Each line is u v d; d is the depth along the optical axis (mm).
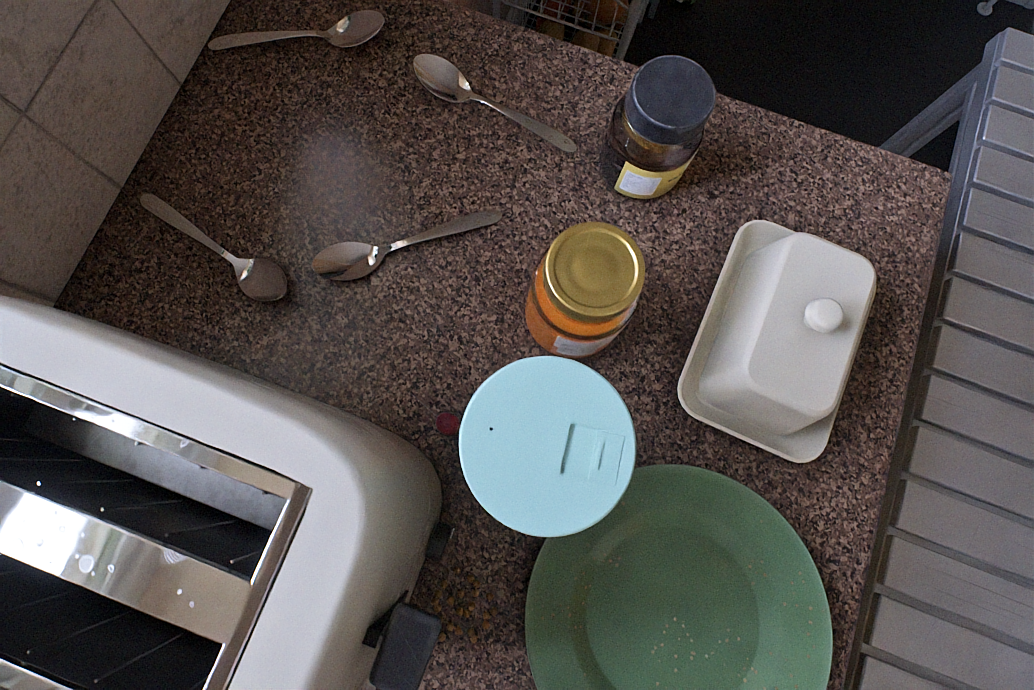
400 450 318
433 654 392
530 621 381
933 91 1560
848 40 1588
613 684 385
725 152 483
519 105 487
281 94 483
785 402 376
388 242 457
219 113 478
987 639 535
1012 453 578
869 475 427
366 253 453
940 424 579
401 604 252
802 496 422
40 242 406
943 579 546
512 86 491
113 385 238
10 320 243
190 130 474
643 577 400
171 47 456
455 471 419
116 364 240
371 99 485
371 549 232
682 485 405
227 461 232
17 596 262
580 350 403
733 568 403
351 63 492
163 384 239
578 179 474
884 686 524
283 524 227
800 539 396
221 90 483
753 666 389
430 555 363
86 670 227
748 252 457
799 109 1536
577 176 474
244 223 457
